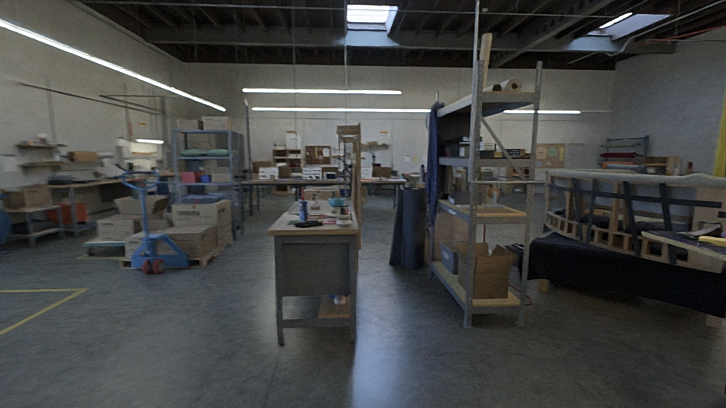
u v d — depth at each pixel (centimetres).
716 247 195.9
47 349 255.9
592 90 1304.0
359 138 241.5
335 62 1223.5
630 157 1181.4
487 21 942.3
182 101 1184.4
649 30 941.0
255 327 289.0
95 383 217.8
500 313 315.3
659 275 311.3
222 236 515.1
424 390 211.7
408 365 236.9
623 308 325.9
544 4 787.8
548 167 1332.8
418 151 1293.7
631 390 211.9
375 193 1305.8
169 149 1069.8
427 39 1007.5
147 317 306.6
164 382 218.9
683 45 1036.3
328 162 1275.0
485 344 263.4
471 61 1254.1
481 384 217.3
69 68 694.2
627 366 236.1
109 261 468.3
